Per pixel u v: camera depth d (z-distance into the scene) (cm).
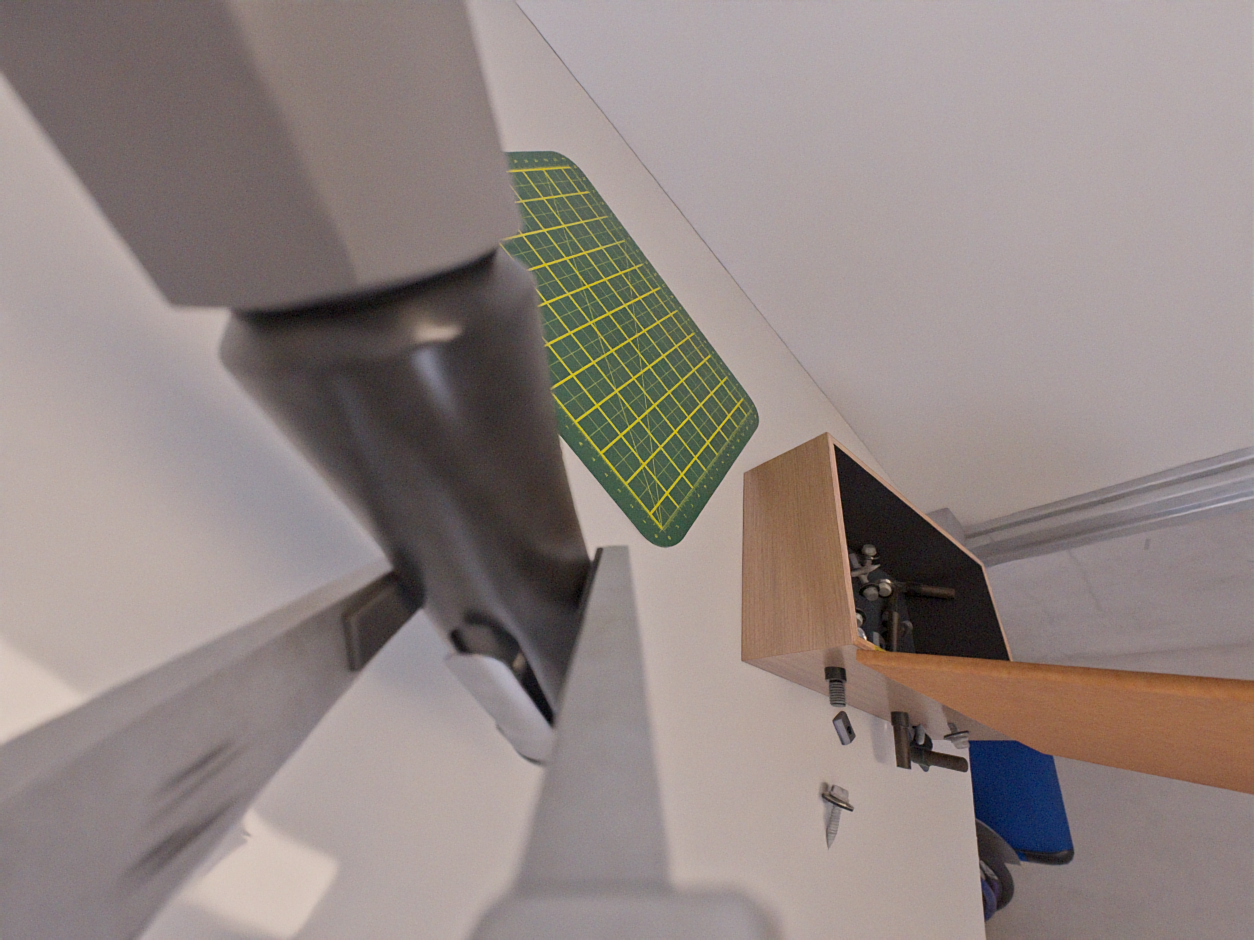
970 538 61.1
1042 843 91.6
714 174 49.3
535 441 6.5
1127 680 17.2
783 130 44.9
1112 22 33.8
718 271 53.0
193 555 16.3
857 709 37.4
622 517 29.6
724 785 26.6
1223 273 39.0
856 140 43.2
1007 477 56.0
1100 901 101.6
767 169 47.2
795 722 32.3
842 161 44.5
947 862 37.1
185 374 18.2
